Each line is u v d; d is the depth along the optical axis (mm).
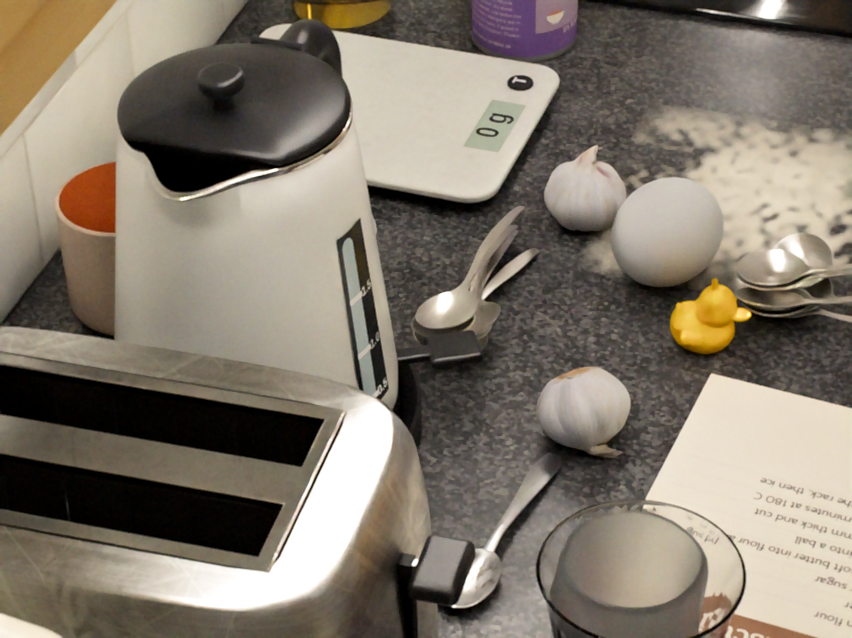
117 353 982
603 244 1367
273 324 1101
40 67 592
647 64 1538
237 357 1108
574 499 1180
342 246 1104
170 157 1176
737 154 1445
